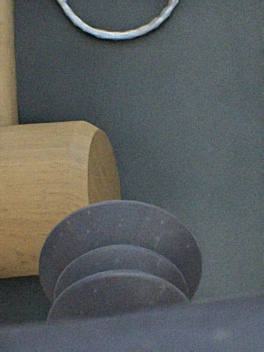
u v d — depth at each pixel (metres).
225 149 0.275
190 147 0.277
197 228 0.278
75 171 0.223
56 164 0.224
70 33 0.285
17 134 0.238
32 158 0.227
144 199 0.281
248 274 0.275
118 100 0.282
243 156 0.274
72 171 0.222
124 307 0.077
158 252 0.087
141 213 0.087
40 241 0.226
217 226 0.276
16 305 0.291
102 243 0.086
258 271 0.274
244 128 0.274
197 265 0.092
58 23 0.285
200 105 0.277
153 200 0.280
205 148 0.277
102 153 0.248
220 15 0.275
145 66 0.280
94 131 0.240
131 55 0.281
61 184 0.221
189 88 0.277
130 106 0.281
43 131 0.237
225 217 0.276
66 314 0.078
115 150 0.282
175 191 0.279
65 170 0.222
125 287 0.077
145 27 0.280
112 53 0.282
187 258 0.090
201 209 0.277
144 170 0.281
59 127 0.239
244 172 0.274
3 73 0.253
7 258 0.233
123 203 0.087
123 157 0.282
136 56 0.280
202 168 0.277
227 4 0.274
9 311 0.291
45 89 0.287
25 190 0.223
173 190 0.279
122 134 0.282
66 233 0.088
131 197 0.282
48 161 0.225
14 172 0.225
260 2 0.272
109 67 0.282
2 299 0.291
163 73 0.279
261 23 0.272
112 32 0.279
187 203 0.278
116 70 0.282
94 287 0.077
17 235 0.226
